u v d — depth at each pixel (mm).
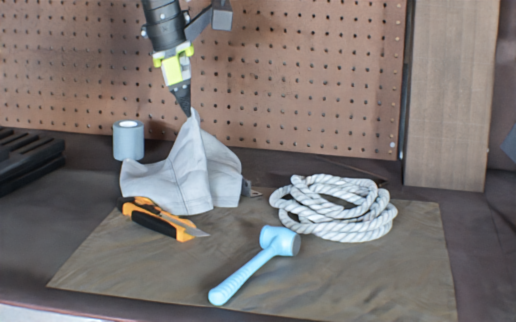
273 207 1274
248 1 1486
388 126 1499
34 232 1155
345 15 1465
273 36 1494
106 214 1228
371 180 1411
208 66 1526
